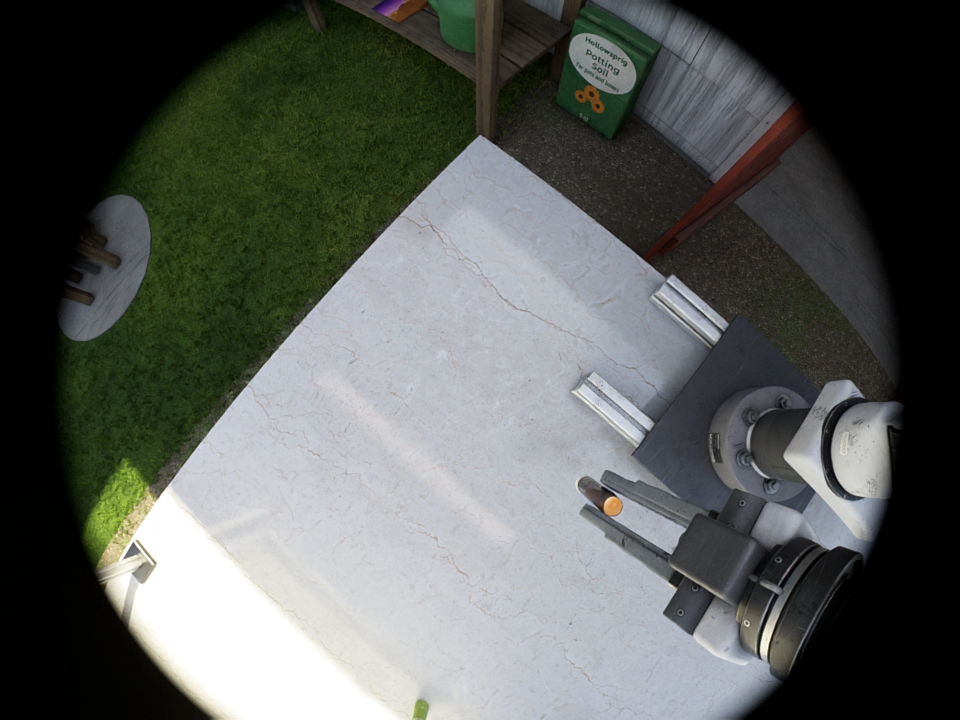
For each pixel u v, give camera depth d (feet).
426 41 3.880
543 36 3.884
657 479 1.918
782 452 1.411
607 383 1.830
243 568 1.877
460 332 1.994
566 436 1.941
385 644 1.841
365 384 1.969
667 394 1.960
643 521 1.898
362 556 1.885
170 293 4.506
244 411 1.957
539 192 2.069
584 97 4.373
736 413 1.646
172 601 1.854
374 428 1.947
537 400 1.959
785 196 4.662
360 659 1.832
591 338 1.989
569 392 1.962
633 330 1.993
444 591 1.868
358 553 1.887
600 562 1.879
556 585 1.869
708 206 3.093
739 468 1.622
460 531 1.897
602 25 3.441
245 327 4.463
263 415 1.955
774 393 1.654
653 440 1.784
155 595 1.856
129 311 4.485
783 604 0.445
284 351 1.988
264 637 1.841
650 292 2.012
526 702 1.807
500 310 2.005
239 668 1.820
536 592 1.866
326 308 2.009
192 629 1.839
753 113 3.534
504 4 3.942
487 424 1.948
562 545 1.888
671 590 1.861
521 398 1.960
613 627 1.845
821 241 4.601
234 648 1.832
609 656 1.830
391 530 1.898
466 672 1.825
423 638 1.844
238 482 1.921
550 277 2.021
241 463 1.931
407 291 2.016
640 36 3.389
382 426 1.948
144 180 4.685
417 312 2.005
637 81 3.716
